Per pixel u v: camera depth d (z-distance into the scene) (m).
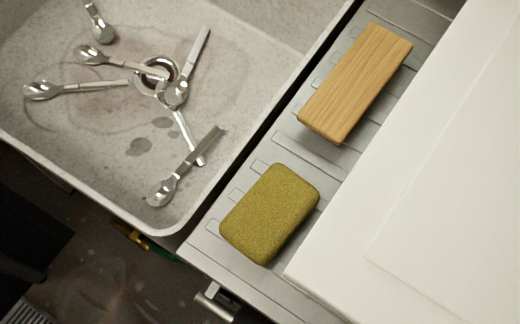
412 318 0.440
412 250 0.453
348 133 0.662
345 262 0.455
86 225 1.579
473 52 0.522
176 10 1.127
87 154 1.020
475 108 0.496
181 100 1.043
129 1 1.134
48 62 1.085
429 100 0.505
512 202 0.467
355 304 0.443
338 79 0.680
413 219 0.462
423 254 0.452
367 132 0.700
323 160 0.684
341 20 0.768
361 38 0.700
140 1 1.134
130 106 1.053
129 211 0.983
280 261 0.645
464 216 0.463
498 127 0.490
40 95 1.056
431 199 0.468
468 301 0.439
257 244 0.616
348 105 0.668
